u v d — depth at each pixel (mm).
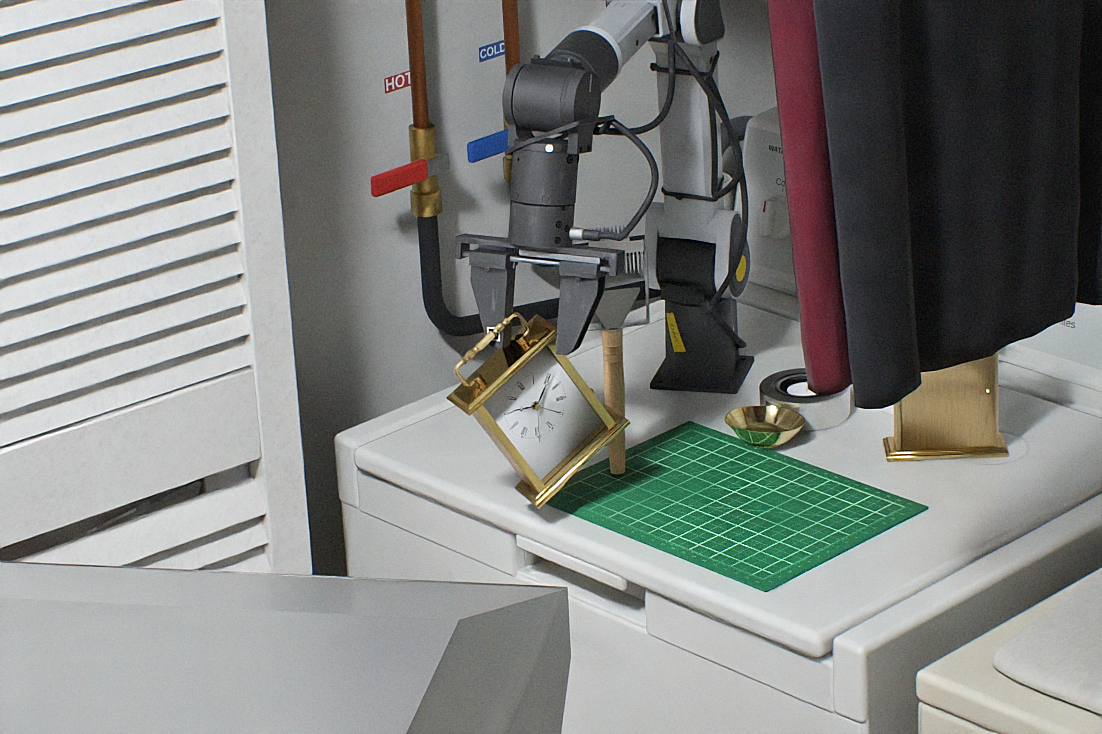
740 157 2919
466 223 3259
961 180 2435
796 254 2425
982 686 2531
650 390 3119
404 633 1938
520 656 2146
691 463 2946
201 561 2891
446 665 1921
